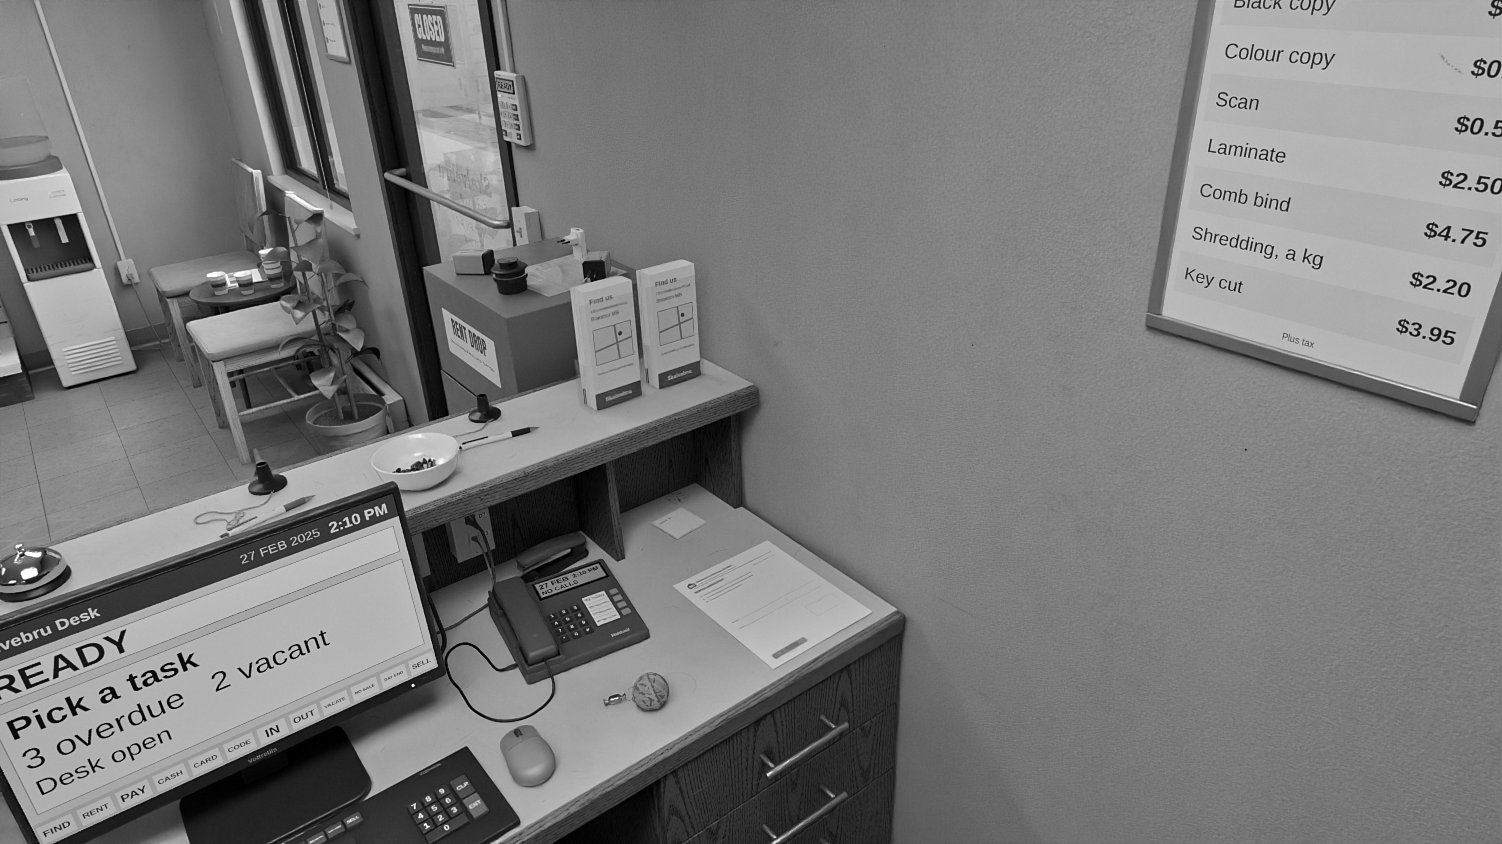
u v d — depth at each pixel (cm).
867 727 165.0
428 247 316.5
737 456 185.0
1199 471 108.8
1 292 445.8
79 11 428.5
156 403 426.6
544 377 184.0
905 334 140.3
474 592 168.4
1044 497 128.5
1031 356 123.0
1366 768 103.5
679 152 172.4
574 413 165.5
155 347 488.4
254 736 120.8
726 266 171.6
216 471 368.1
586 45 186.6
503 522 173.3
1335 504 97.5
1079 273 113.5
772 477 180.8
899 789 178.9
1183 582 115.1
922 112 125.0
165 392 437.1
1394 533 93.8
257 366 461.0
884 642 158.1
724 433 184.1
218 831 122.4
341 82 317.8
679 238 181.2
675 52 164.1
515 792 128.2
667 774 135.6
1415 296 85.7
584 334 160.0
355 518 121.5
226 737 118.6
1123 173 105.1
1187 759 122.7
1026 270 119.5
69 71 433.6
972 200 122.9
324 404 361.2
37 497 354.8
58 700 105.9
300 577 119.1
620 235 198.9
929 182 127.7
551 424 162.1
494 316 179.2
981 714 153.0
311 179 417.9
